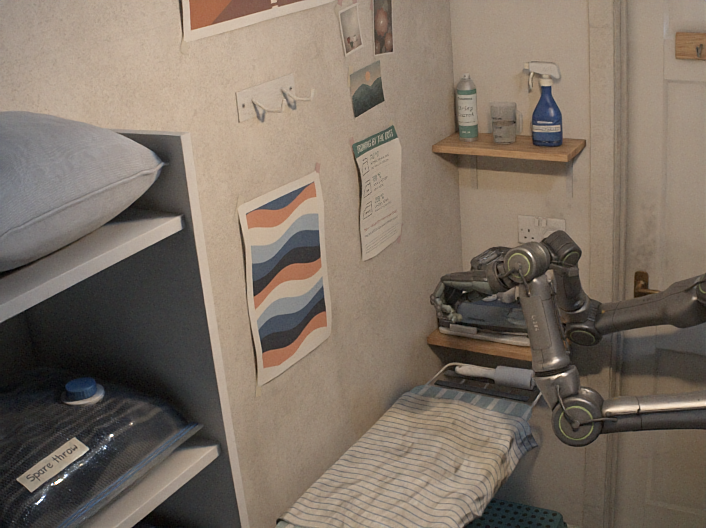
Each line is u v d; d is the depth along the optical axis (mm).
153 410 1221
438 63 2564
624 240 2632
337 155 2158
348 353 2310
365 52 2214
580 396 1808
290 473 2136
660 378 2762
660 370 2753
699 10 2328
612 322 2405
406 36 2384
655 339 2716
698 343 2651
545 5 2449
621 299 2691
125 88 1539
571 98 2506
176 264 1192
